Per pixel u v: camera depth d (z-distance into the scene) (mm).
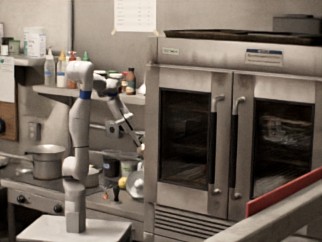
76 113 2898
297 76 2348
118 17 4070
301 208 602
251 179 2468
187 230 2717
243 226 542
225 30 2970
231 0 3620
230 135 2501
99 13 4155
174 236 2764
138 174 3527
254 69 2457
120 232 3004
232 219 2538
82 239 2900
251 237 524
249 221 555
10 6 4608
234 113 2407
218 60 2541
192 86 2567
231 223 2598
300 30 3095
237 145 2486
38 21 4468
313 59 2321
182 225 2729
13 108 4676
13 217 3946
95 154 4237
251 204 575
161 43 2681
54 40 4404
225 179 2534
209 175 2498
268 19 3507
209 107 2534
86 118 2917
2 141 4825
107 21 4126
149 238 2840
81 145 2918
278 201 621
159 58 2695
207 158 2567
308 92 2298
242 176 2490
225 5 3643
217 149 2538
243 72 2438
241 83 2444
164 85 2641
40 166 3886
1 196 4139
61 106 4440
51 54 4430
